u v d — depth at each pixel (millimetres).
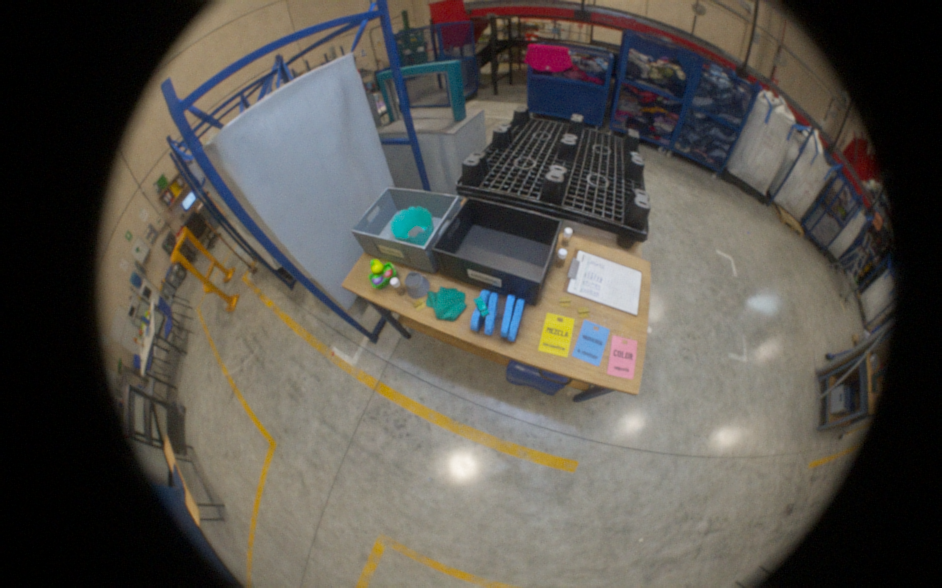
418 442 1276
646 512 900
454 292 935
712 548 512
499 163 1394
